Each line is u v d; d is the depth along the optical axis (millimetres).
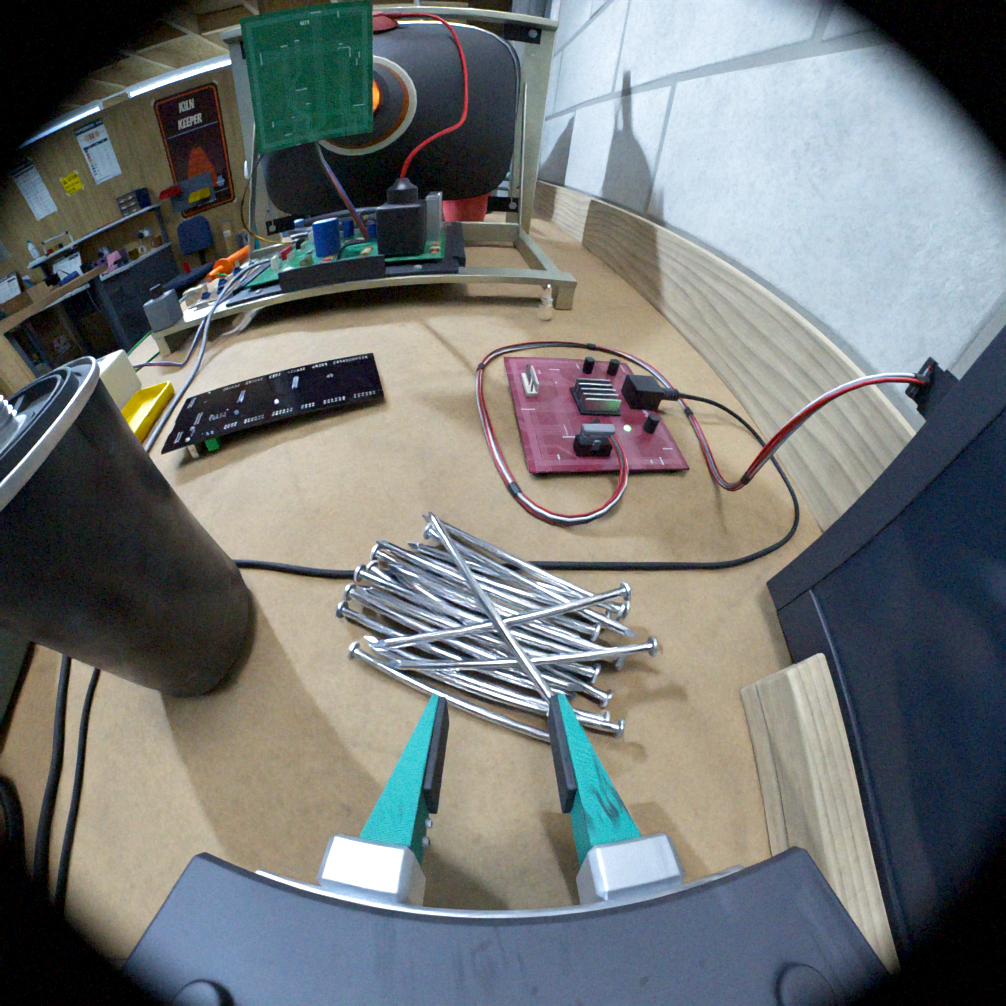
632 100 293
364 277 283
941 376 58
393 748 112
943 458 58
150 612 69
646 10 172
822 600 118
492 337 287
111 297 1300
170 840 63
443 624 133
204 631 94
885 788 61
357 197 388
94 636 51
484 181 414
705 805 101
